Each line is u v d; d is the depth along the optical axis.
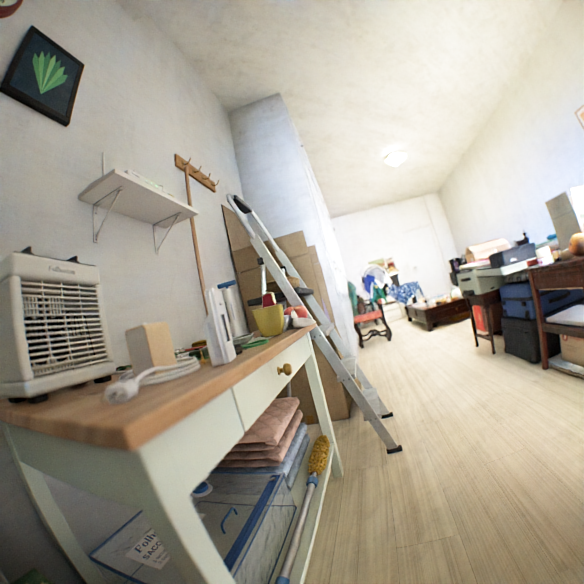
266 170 2.392
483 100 2.823
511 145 3.024
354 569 0.486
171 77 1.415
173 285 1.150
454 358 2.150
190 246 1.370
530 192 2.979
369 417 1.122
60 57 0.531
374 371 2.561
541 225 2.939
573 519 0.319
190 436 0.284
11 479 0.274
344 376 1.156
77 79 0.628
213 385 0.312
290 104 2.652
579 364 0.977
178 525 0.194
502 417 1.000
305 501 0.624
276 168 2.373
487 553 0.380
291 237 1.757
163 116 1.284
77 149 0.683
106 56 0.797
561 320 1.068
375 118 3.184
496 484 0.620
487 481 0.656
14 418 0.218
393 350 3.207
